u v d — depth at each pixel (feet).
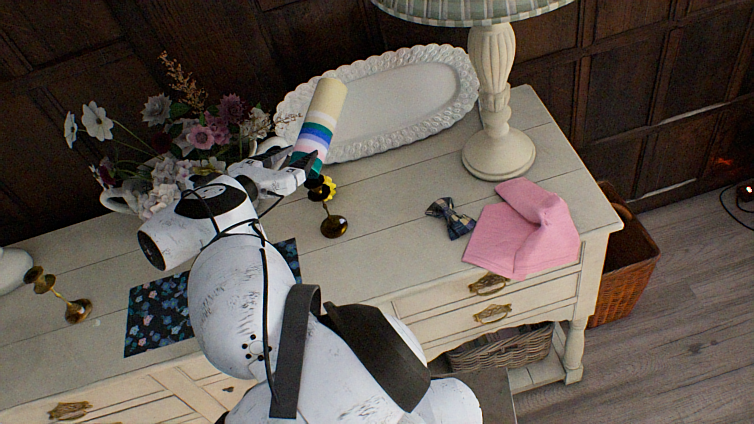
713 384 5.660
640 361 5.964
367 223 4.221
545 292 4.363
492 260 3.779
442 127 4.615
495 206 4.001
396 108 4.521
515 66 4.983
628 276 5.465
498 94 3.807
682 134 6.219
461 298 4.143
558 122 5.641
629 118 5.834
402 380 1.504
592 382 5.930
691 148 6.437
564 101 5.448
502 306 4.364
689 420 5.495
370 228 4.185
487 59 3.517
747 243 6.568
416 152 4.593
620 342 6.140
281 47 4.357
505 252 3.792
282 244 4.255
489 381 3.744
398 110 4.535
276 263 1.800
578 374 5.816
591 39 4.920
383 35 4.454
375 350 1.506
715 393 5.601
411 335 1.618
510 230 3.887
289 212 4.454
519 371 5.872
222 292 1.603
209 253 1.859
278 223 4.404
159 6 3.889
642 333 6.152
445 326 4.405
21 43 3.874
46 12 3.763
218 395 4.431
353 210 4.332
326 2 4.170
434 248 3.954
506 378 3.733
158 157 4.194
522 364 5.831
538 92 5.289
